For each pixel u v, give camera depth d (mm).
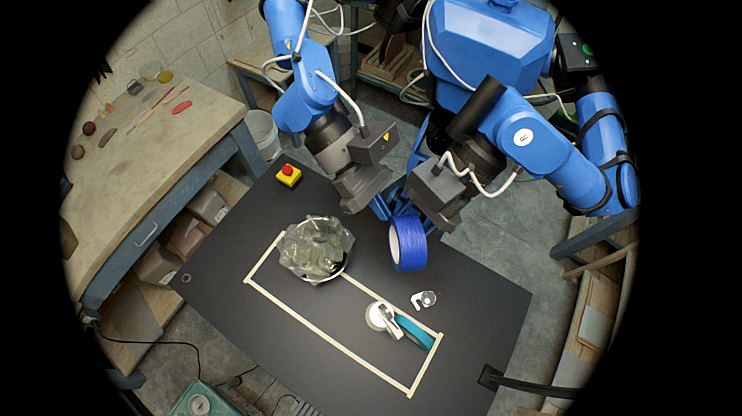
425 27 527
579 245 1352
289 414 1176
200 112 993
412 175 352
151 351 1349
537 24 421
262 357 724
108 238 756
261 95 1965
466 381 690
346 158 412
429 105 782
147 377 1282
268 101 1910
